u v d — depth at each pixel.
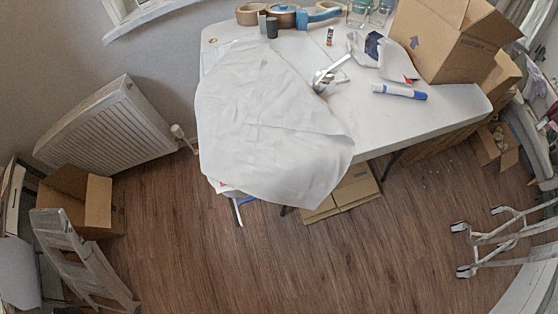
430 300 0.691
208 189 1.015
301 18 0.394
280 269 0.836
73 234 0.438
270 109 0.316
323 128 0.294
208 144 0.292
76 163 0.666
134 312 0.619
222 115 0.314
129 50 0.489
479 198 0.906
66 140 0.518
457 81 0.350
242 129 0.302
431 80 0.336
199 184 1.028
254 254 0.869
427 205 0.926
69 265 0.457
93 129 0.572
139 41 0.481
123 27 0.368
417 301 0.703
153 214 0.954
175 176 1.052
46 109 0.417
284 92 0.327
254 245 0.888
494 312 0.477
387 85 0.322
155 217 0.947
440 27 0.245
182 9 0.453
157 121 0.770
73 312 0.499
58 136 0.474
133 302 0.648
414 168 1.026
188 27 0.524
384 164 1.045
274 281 0.812
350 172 0.963
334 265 0.833
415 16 0.293
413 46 0.346
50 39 0.222
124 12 0.414
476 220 0.846
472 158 1.037
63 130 0.472
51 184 0.606
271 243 0.891
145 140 0.786
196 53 0.636
